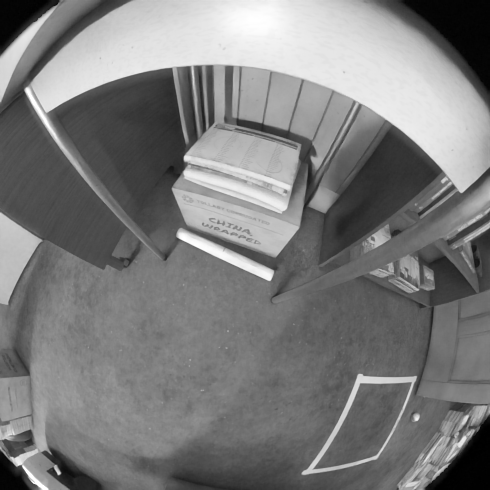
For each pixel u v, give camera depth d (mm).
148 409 456
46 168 181
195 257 695
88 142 255
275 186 400
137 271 665
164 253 697
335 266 698
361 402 455
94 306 597
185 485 255
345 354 557
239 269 683
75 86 58
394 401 416
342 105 325
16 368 294
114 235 484
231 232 634
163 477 282
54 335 514
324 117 394
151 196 803
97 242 417
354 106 263
